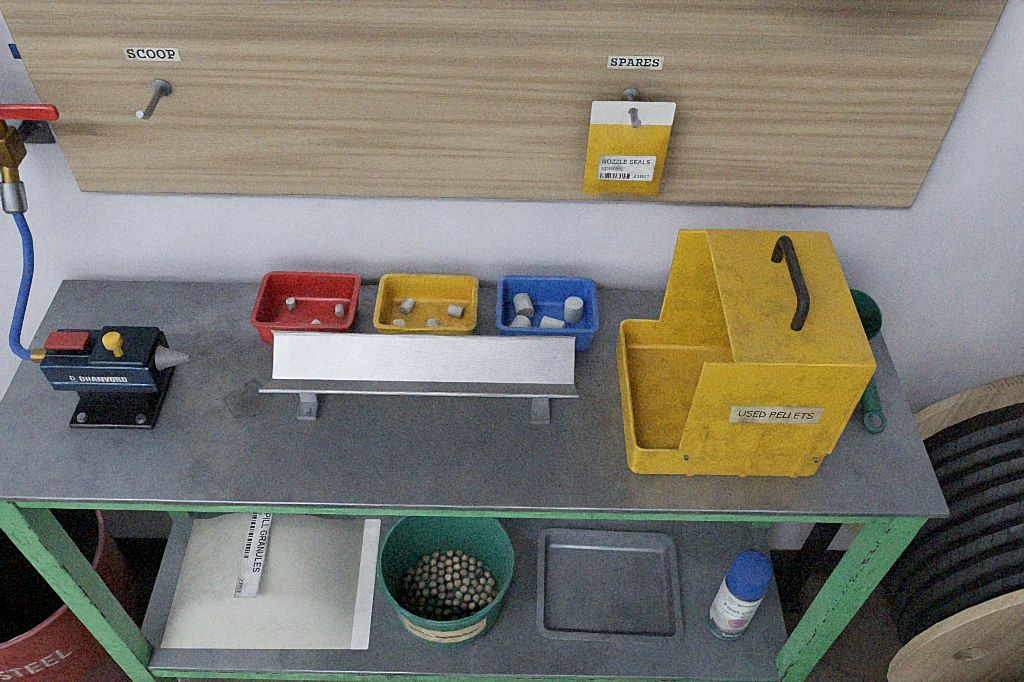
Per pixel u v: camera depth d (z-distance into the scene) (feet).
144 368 3.115
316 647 4.532
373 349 3.310
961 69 2.976
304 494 3.111
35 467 3.169
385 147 3.255
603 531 4.909
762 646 4.584
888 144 3.216
